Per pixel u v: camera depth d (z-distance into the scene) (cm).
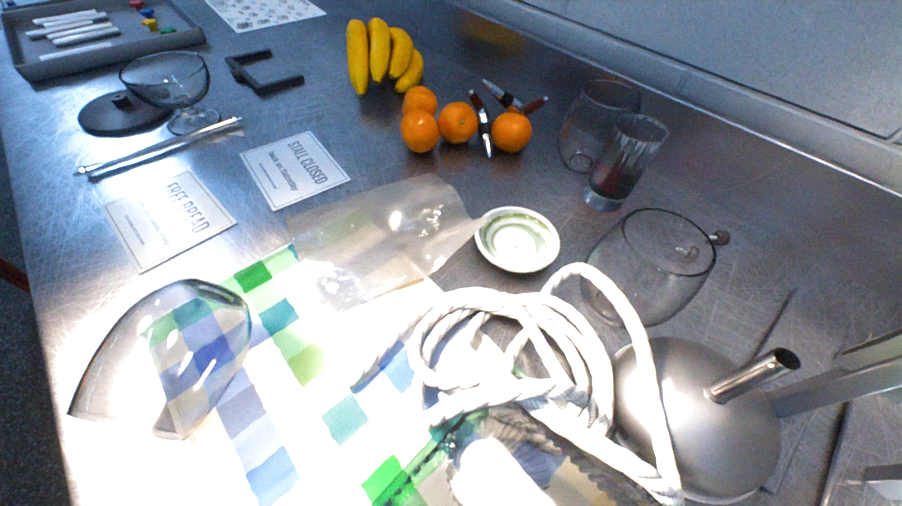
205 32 74.3
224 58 67.2
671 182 48.9
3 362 115.8
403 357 31.8
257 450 26.9
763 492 26.4
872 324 35.9
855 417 29.3
